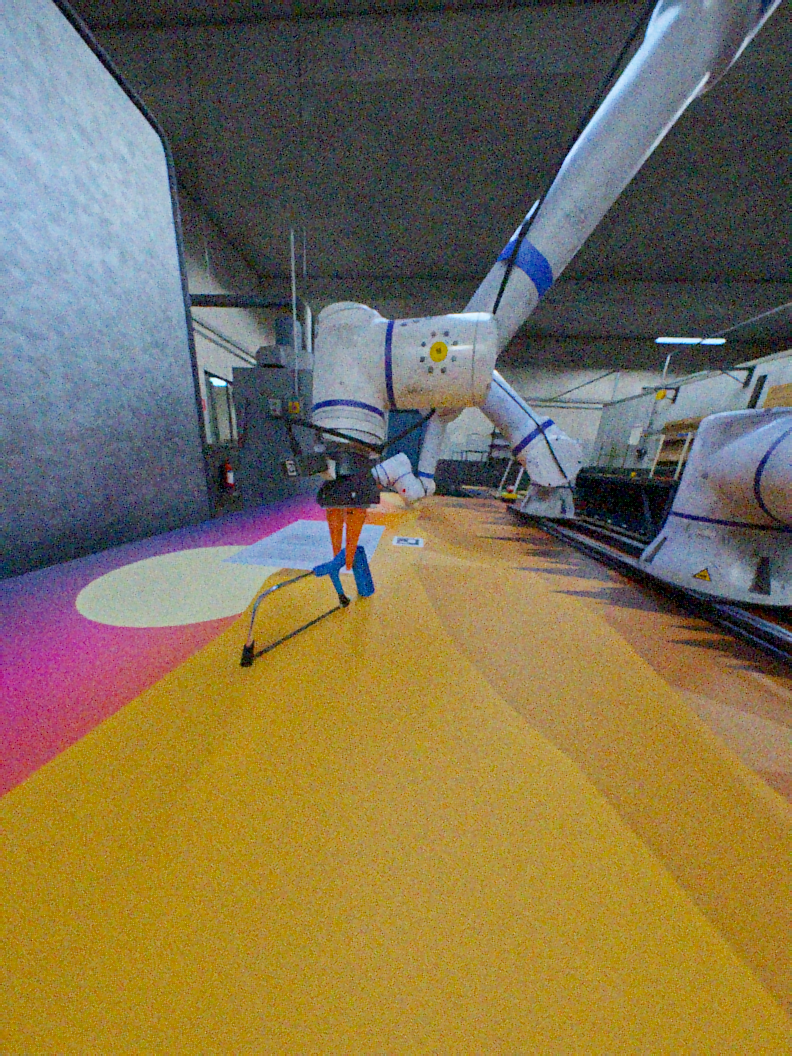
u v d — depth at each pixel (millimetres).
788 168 3002
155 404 835
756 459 398
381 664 315
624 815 190
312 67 2223
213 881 150
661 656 357
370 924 139
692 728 258
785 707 288
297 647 335
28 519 577
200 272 3988
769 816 194
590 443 7746
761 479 389
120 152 692
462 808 188
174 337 882
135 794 186
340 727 240
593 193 361
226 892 147
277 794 190
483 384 331
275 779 199
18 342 543
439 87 2233
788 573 432
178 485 940
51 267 582
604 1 1998
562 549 801
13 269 529
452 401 358
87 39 608
